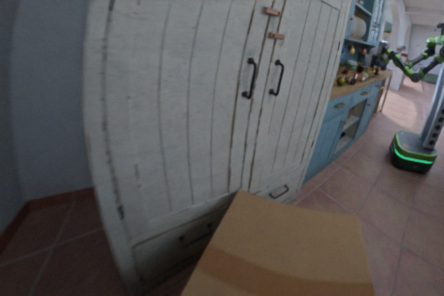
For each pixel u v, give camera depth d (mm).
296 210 344
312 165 894
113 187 120
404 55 4812
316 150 897
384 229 457
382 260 289
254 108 446
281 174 567
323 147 966
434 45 1465
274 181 534
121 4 182
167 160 233
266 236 227
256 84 449
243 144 415
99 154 119
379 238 405
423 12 4711
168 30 266
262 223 267
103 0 154
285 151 581
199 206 265
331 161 1132
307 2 589
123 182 138
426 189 729
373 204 661
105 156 127
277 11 466
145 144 201
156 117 234
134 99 201
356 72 1708
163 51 259
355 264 164
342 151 1287
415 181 844
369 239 406
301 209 352
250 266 139
